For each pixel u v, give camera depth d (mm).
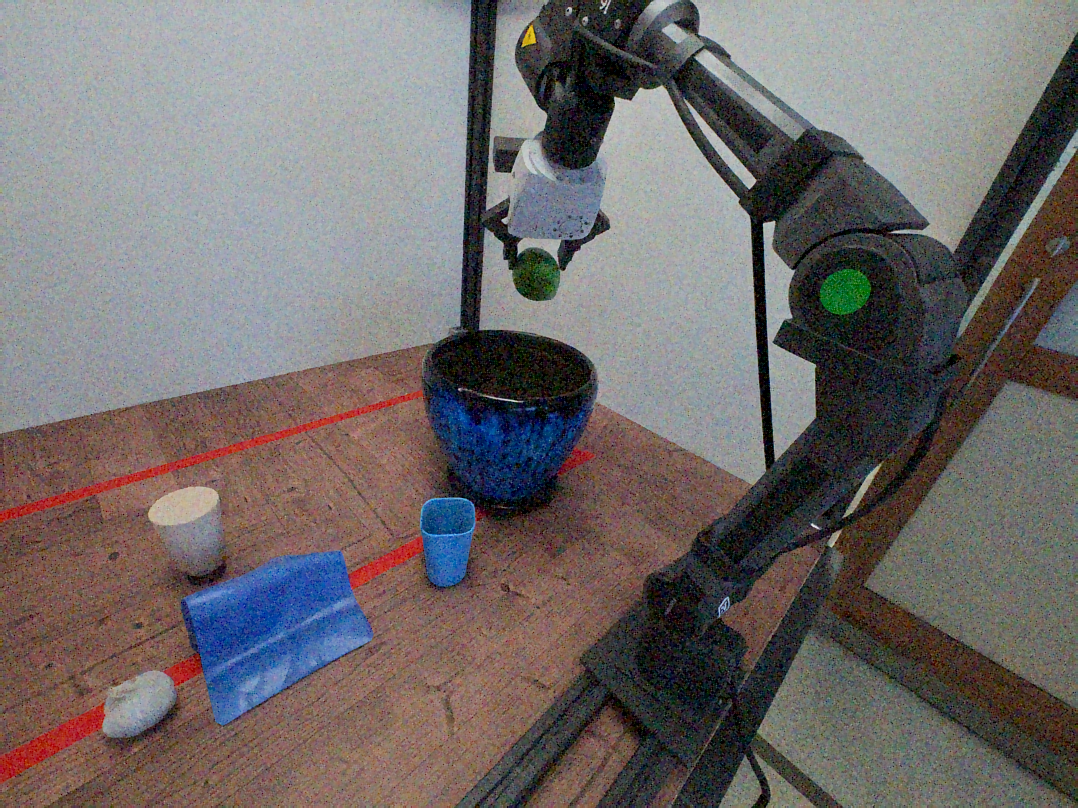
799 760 1126
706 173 748
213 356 887
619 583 607
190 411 835
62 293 706
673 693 444
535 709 458
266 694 438
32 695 420
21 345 699
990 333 994
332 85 838
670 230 818
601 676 458
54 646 458
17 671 436
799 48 621
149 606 505
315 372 1022
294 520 637
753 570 342
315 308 986
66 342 733
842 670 1351
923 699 1303
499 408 549
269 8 736
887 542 1247
